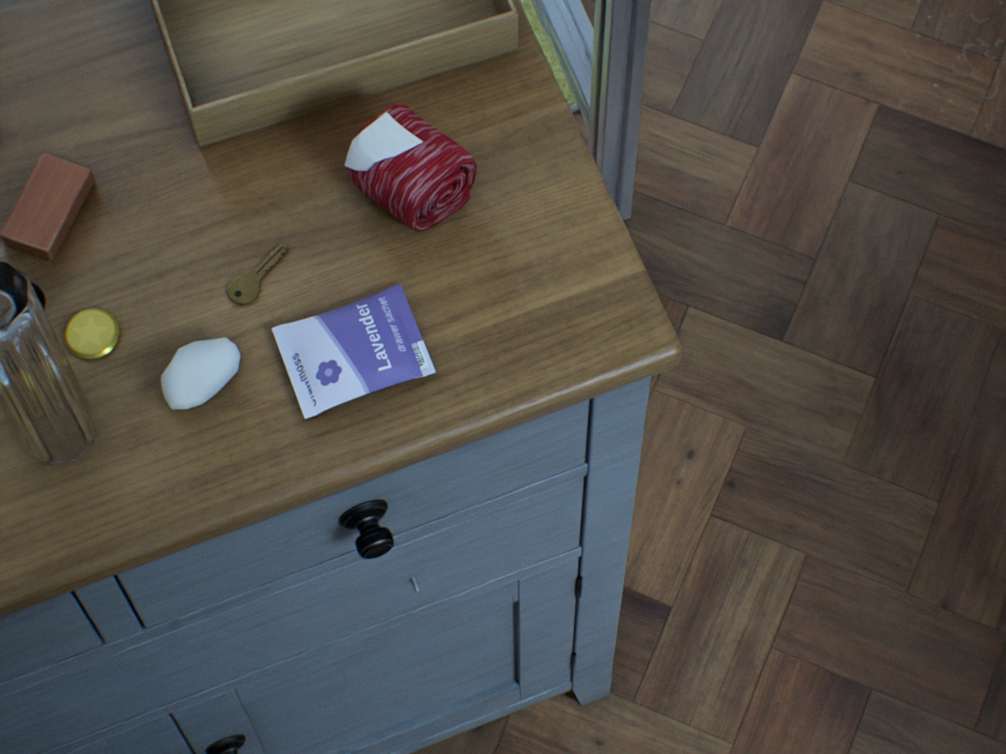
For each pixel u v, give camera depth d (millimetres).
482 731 2174
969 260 2403
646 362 1384
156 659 1560
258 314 1398
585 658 2023
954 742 2167
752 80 2506
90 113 1464
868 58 2518
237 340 1390
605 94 2136
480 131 1457
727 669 2201
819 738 2169
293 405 1370
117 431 1363
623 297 1402
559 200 1433
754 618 2224
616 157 2281
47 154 1432
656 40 2530
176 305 1401
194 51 1481
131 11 1500
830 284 2391
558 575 1761
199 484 1347
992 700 2185
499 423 1371
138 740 1714
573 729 2174
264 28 1488
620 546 1754
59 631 1436
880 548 2256
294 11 1494
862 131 2476
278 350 1387
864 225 2422
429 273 1410
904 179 2448
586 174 1442
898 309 2377
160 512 1339
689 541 2261
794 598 2233
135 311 1399
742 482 2289
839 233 2418
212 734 1777
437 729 2046
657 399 2331
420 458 1371
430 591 1668
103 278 1410
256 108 1433
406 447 1358
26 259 1416
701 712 2181
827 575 2244
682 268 2400
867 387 2336
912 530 2265
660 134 2475
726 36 2532
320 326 1376
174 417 1367
